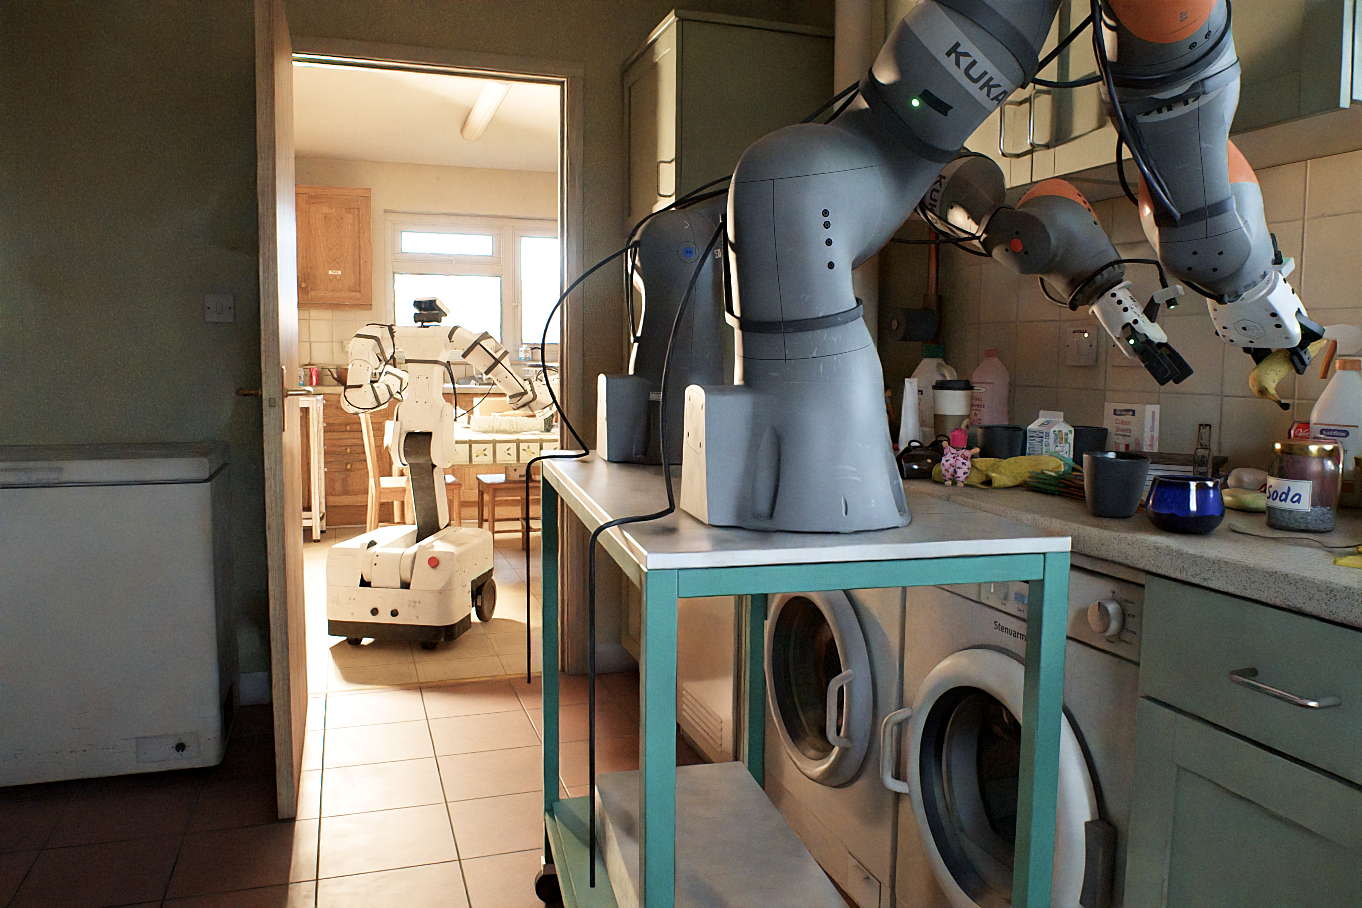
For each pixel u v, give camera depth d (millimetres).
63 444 2791
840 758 1931
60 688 2407
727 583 950
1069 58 1697
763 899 1437
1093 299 1516
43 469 2342
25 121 2783
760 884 1479
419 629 3687
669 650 941
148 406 2958
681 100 2793
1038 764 1050
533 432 4716
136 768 2480
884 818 1862
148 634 2462
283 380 2281
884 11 2265
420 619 3680
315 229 6370
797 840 1618
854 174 1040
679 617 2835
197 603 2493
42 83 2787
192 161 2934
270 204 2200
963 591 1601
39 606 2376
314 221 6365
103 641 2430
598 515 1213
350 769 2640
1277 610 999
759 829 1656
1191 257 1116
